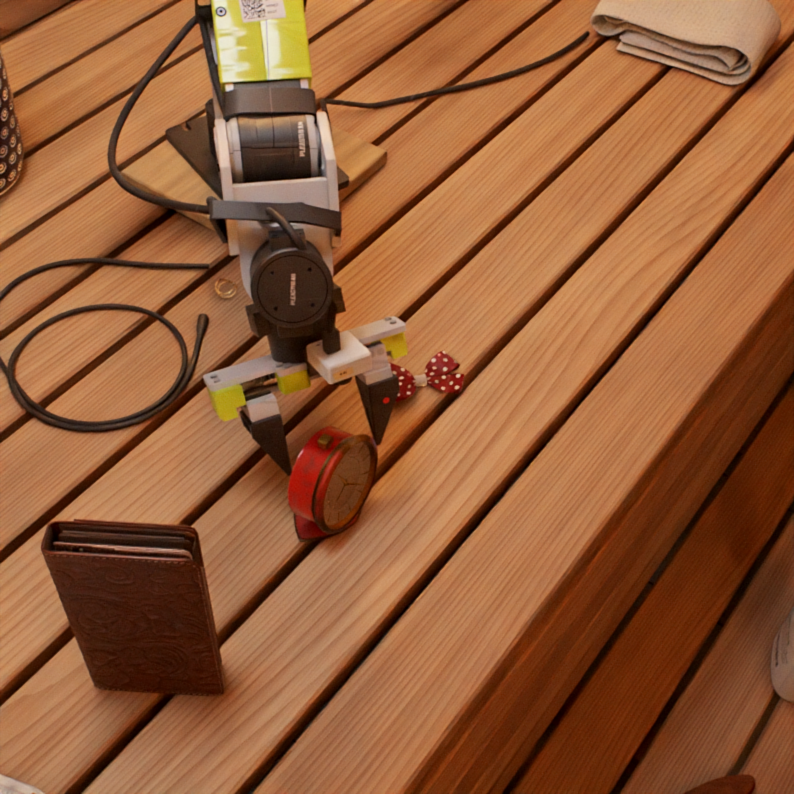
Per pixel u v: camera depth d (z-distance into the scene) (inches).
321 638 33.98
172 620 29.13
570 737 50.89
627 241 46.38
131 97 34.19
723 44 52.72
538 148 50.19
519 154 49.85
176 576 27.40
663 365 41.93
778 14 55.79
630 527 41.14
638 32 55.10
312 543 36.91
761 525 58.98
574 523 37.12
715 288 44.78
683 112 52.45
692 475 49.23
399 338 35.52
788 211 48.09
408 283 44.20
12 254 44.27
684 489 49.32
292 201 31.02
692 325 43.37
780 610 55.68
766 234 47.05
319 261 29.99
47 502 36.74
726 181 49.24
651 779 49.77
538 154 49.90
